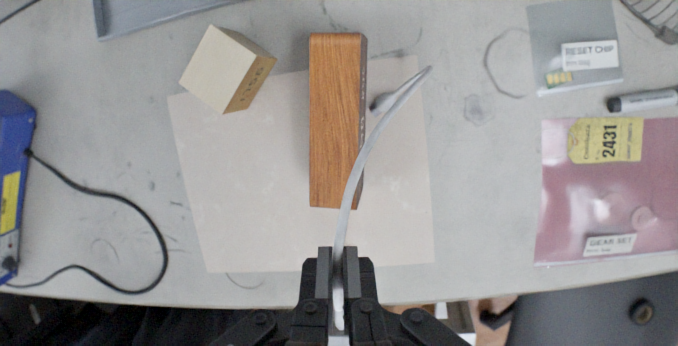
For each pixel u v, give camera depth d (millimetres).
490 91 358
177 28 393
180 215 454
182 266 474
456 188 390
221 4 302
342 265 177
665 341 697
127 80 420
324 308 142
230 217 441
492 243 398
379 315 138
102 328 667
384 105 362
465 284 416
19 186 471
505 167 375
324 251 175
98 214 479
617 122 339
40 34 424
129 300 510
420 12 350
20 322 842
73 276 522
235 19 381
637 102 317
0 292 798
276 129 404
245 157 418
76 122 448
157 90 416
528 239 390
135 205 459
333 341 687
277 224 432
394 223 409
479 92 361
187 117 417
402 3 351
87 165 461
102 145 449
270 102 397
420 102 372
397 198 401
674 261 364
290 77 387
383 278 430
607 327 706
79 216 487
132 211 466
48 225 505
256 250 446
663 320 682
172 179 443
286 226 431
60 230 502
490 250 401
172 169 439
